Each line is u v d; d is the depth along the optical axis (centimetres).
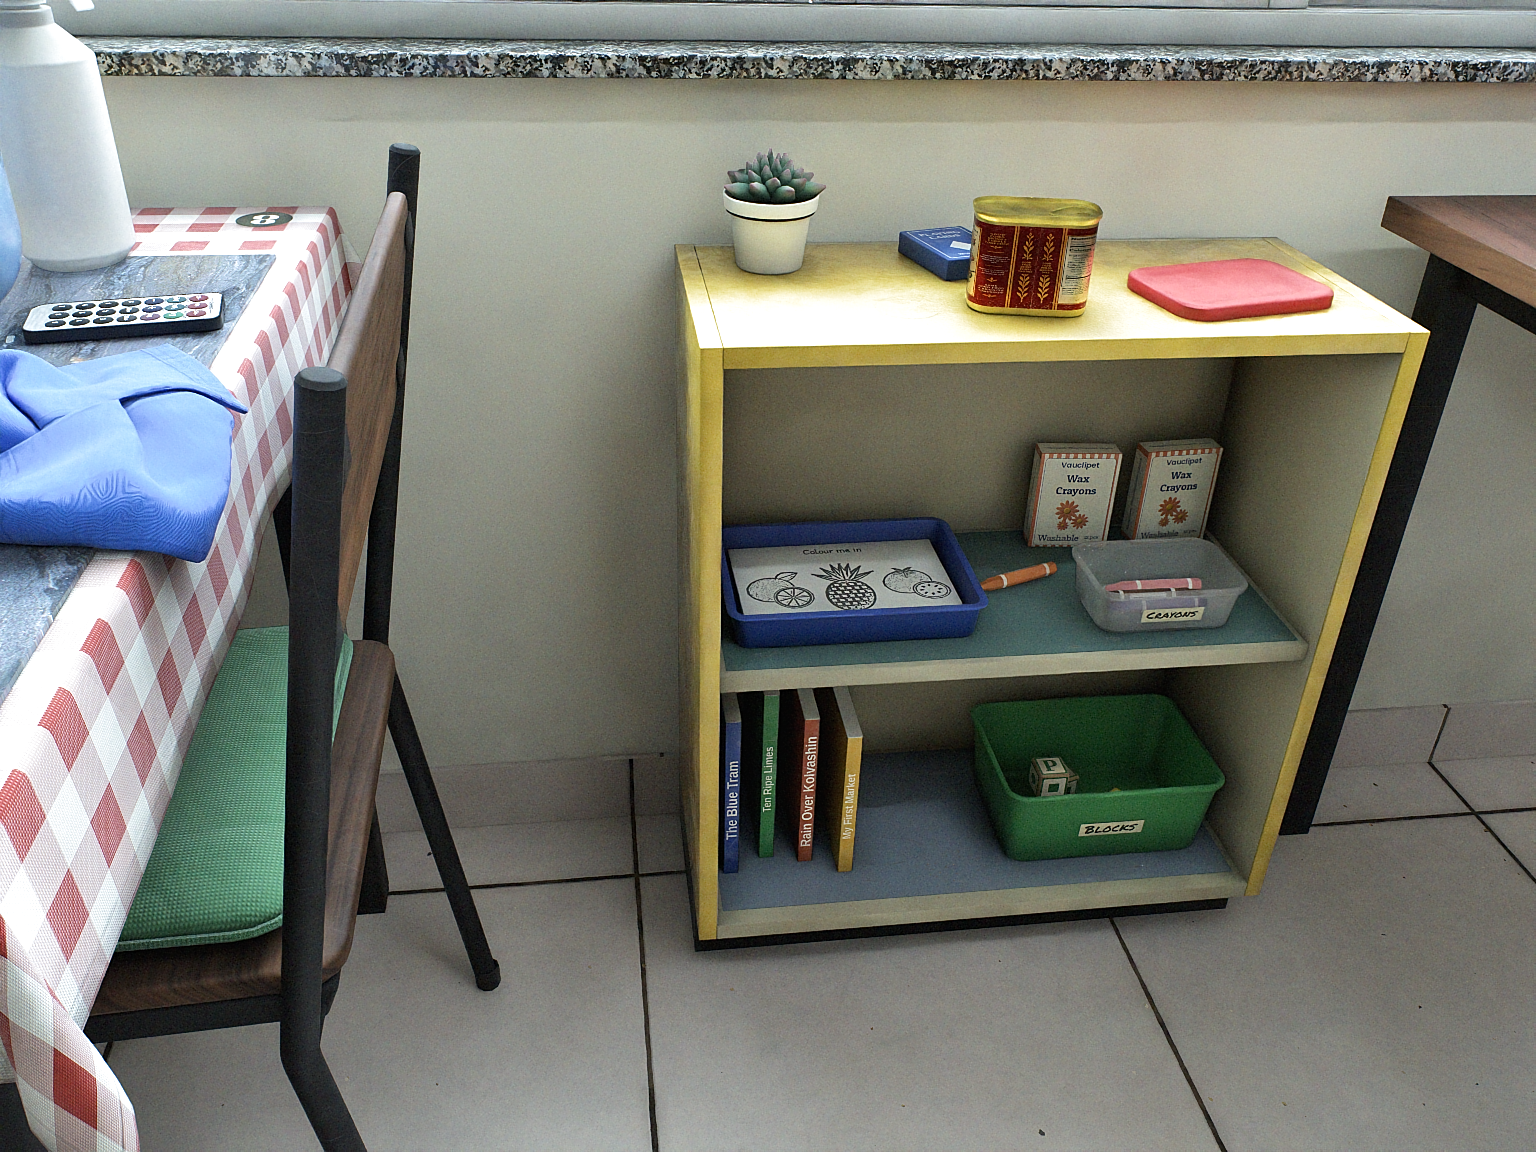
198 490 63.1
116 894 52.7
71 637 53.3
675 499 135.8
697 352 100.2
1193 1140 120.0
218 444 66.9
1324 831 157.3
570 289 122.9
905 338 101.0
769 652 118.8
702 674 113.5
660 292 124.2
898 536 133.8
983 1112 122.0
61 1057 44.1
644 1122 120.0
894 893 134.0
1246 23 122.5
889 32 118.7
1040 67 114.7
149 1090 121.5
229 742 89.0
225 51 105.7
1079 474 133.1
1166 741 148.1
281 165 113.8
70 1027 44.6
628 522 136.5
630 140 116.6
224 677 95.4
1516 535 153.2
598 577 139.4
